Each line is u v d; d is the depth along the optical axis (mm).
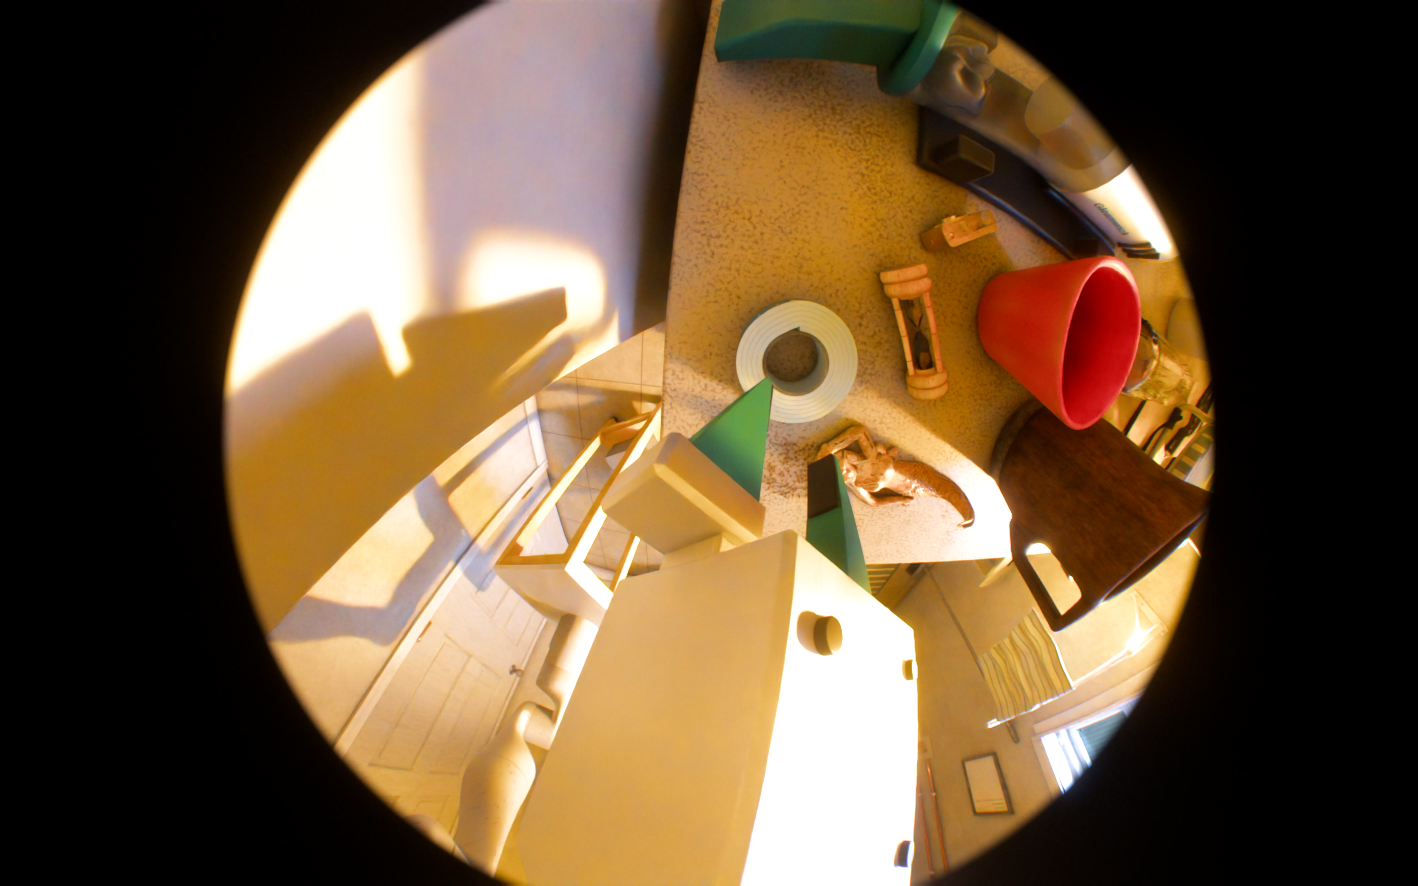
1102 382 91
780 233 159
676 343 202
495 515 1022
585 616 564
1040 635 469
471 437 76
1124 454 80
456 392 67
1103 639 332
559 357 125
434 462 60
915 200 130
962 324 167
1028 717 459
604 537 1681
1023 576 157
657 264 235
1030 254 123
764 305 184
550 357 117
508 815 105
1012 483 175
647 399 1212
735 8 51
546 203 79
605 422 1284
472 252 57
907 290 138
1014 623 787
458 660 673
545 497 784
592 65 55
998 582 959
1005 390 184
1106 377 87
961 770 577
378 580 420
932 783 665
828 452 222
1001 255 132
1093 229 78
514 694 952
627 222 154
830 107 105
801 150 126
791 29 52
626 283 182
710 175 142
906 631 58
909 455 226
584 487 1493
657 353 1114
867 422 216
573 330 131
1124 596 318
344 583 308
